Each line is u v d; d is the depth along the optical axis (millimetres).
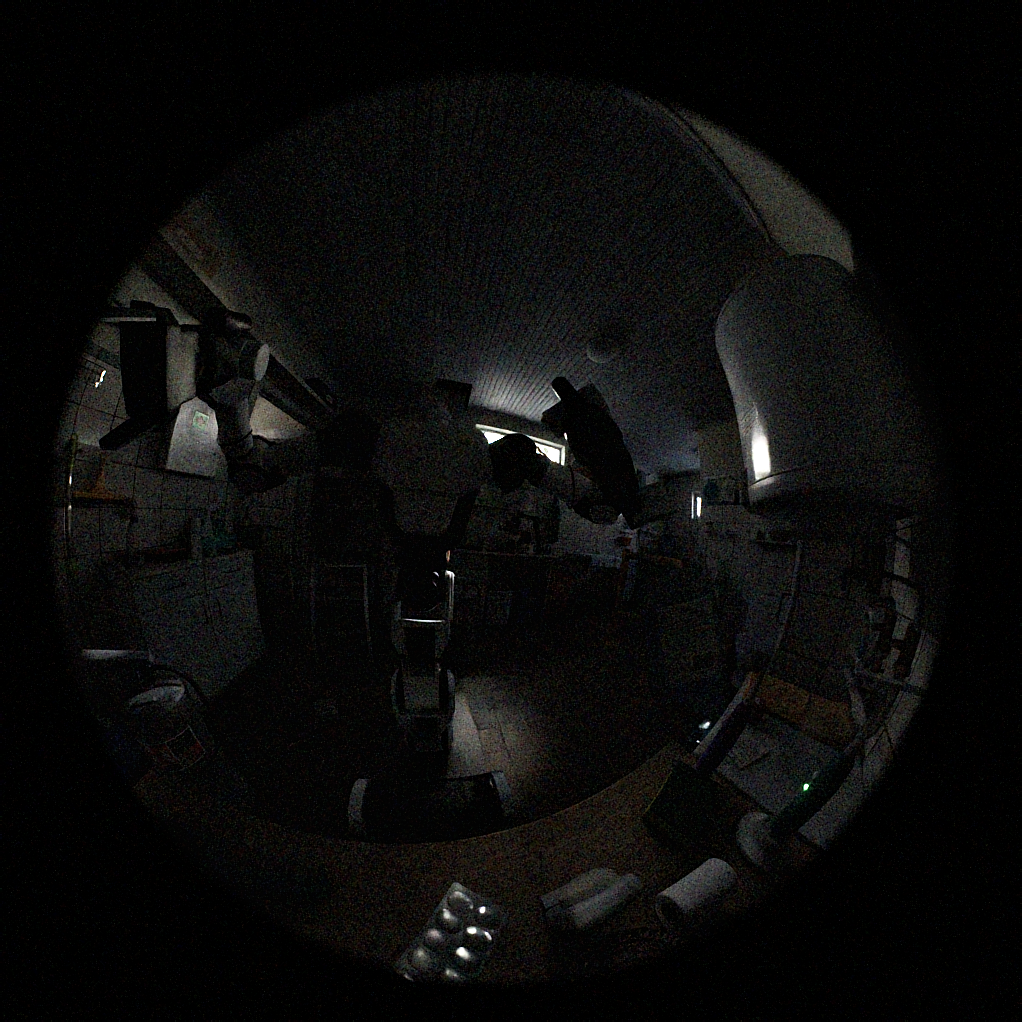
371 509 1877
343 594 1152
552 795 432
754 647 704
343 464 1976
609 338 1008
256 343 111
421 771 424
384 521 411
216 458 489
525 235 434
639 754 560
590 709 946
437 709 472
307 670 829
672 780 98
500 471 488
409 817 240
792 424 122
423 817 251
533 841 73
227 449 175
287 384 890
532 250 516
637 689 1067
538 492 2710
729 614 1253
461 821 280
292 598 1503
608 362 1275
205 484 482
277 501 1440
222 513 633
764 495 205
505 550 2291
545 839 74
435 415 401
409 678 422
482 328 1128
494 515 2550
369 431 365
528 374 1644
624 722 797
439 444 369
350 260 439
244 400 156
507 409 2353
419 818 246
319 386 1191
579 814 99
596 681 1219
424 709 461
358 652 1205
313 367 1173
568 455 2832
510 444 468
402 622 436
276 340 654
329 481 1930
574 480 478
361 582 1456
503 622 2148
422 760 473
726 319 179
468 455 390
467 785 385
